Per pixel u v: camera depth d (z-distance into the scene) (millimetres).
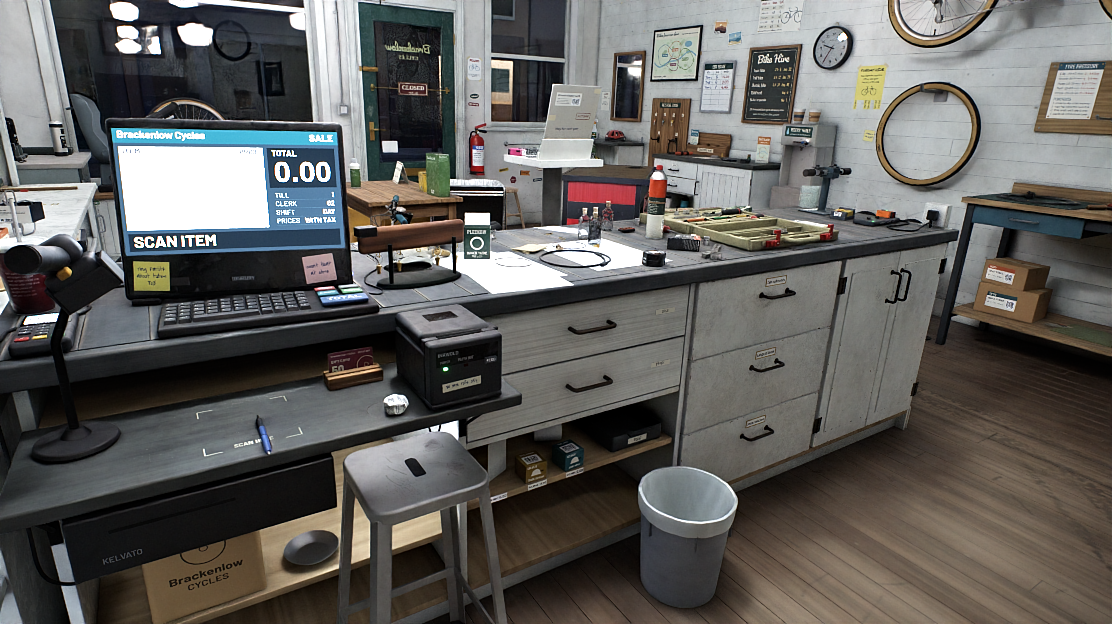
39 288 1174
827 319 2146
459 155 6472
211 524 948
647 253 1692
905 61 4254
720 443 2013
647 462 2031
